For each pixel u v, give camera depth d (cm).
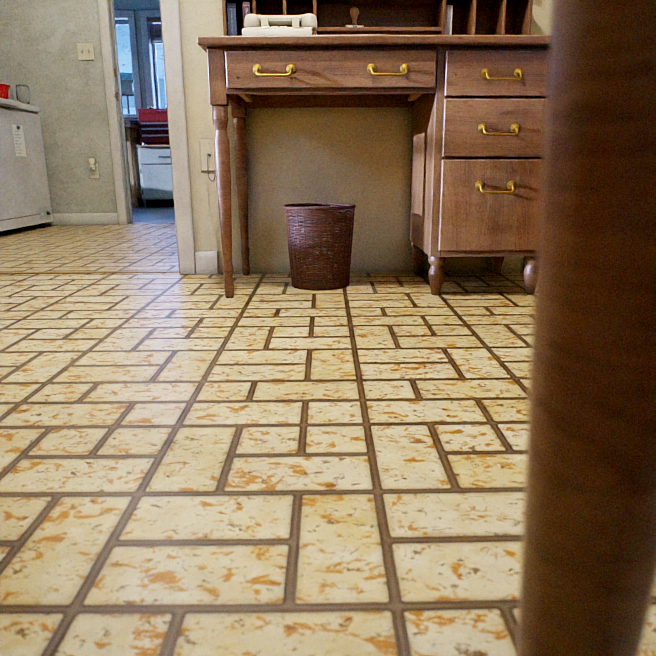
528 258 184.6
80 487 75.4
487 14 204.5
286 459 82.5
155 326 153.1
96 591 56.6
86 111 418.9
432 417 96.1
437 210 177.5
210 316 163.1
